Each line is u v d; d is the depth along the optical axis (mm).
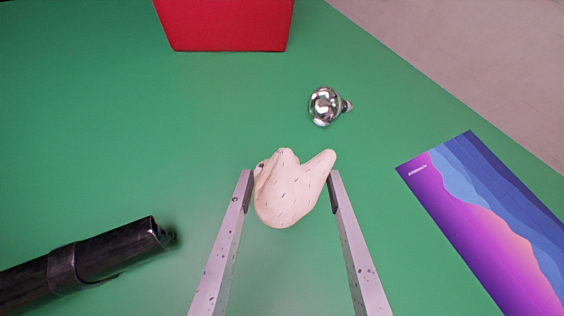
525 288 325
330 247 308
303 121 414
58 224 267
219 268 86
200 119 378
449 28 611
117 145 330
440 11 605
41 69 374
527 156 470
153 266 262
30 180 286
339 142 403
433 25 635
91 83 377
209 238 287
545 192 427
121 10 486
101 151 321
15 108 332
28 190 280
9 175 285
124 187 301
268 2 394
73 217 274
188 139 354
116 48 427
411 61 739
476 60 605
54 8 453
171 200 303
